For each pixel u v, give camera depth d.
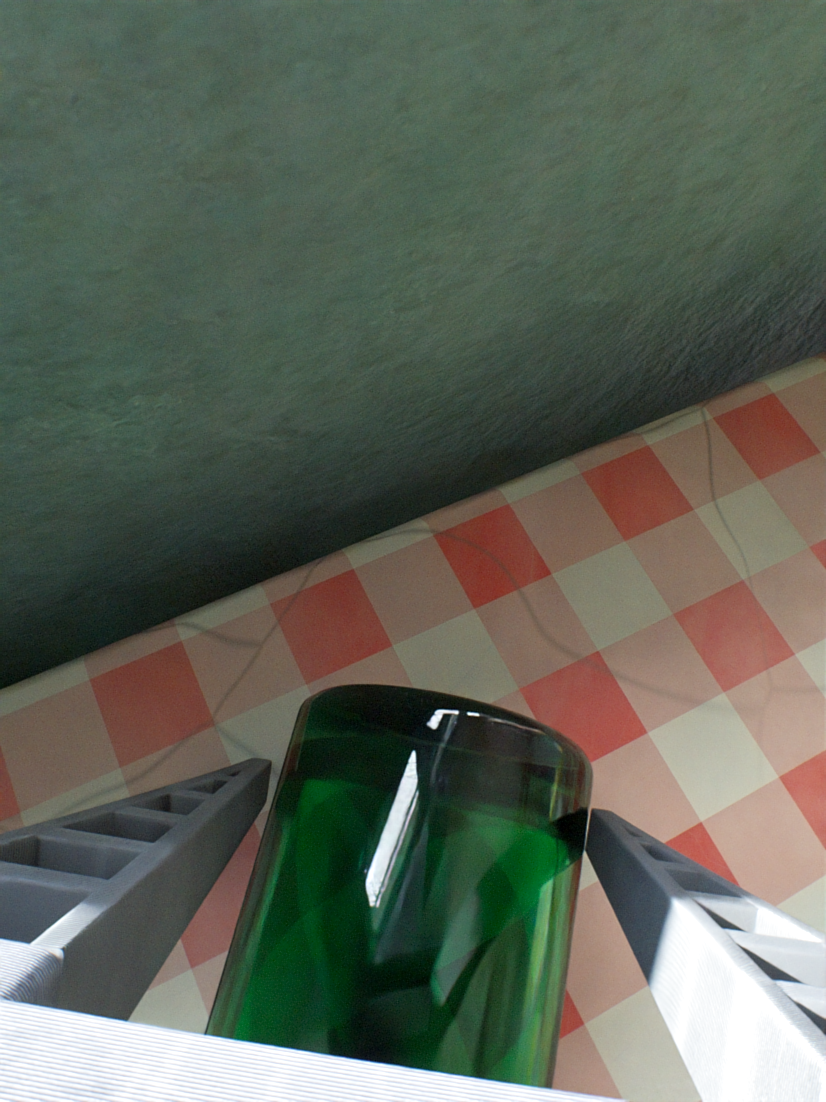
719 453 0.241
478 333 0.216
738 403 0.250
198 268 0.152
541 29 0.140
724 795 0.198
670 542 0.227
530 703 0.205
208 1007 0.172
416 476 0.274
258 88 0.126
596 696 0.207
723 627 0.217
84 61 0.110
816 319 0.318
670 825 0.194
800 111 0.195
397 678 0.206
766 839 0.194
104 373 0.165
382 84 0.136
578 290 0.220
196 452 0.203
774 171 0.213
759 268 0.258
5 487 0.181
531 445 0.296
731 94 0.178
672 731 0.204
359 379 0.209
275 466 0.227
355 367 0.203
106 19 0.107
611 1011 0.177
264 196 0.145
